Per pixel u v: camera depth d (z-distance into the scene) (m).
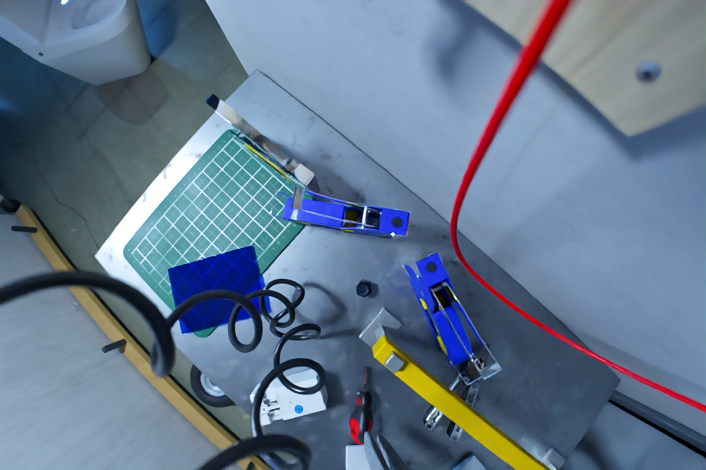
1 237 1.021
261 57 0.340
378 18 0.153
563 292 0.277
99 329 1.120
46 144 1.299
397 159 0.317
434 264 0.268
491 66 0.128
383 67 0.191
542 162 0.156
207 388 1.086
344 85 0.255
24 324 0.852
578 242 0.190
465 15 0.114
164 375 0.113
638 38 0.064
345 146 0.371
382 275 0.354
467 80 0.147
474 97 0.154
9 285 0.069
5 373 0.690
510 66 0.120
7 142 1.301
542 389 0.340
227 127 0.373
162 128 1.308
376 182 0.366
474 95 0.153
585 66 0.084
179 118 1.314
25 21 0.835
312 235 0.358
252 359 0.342
